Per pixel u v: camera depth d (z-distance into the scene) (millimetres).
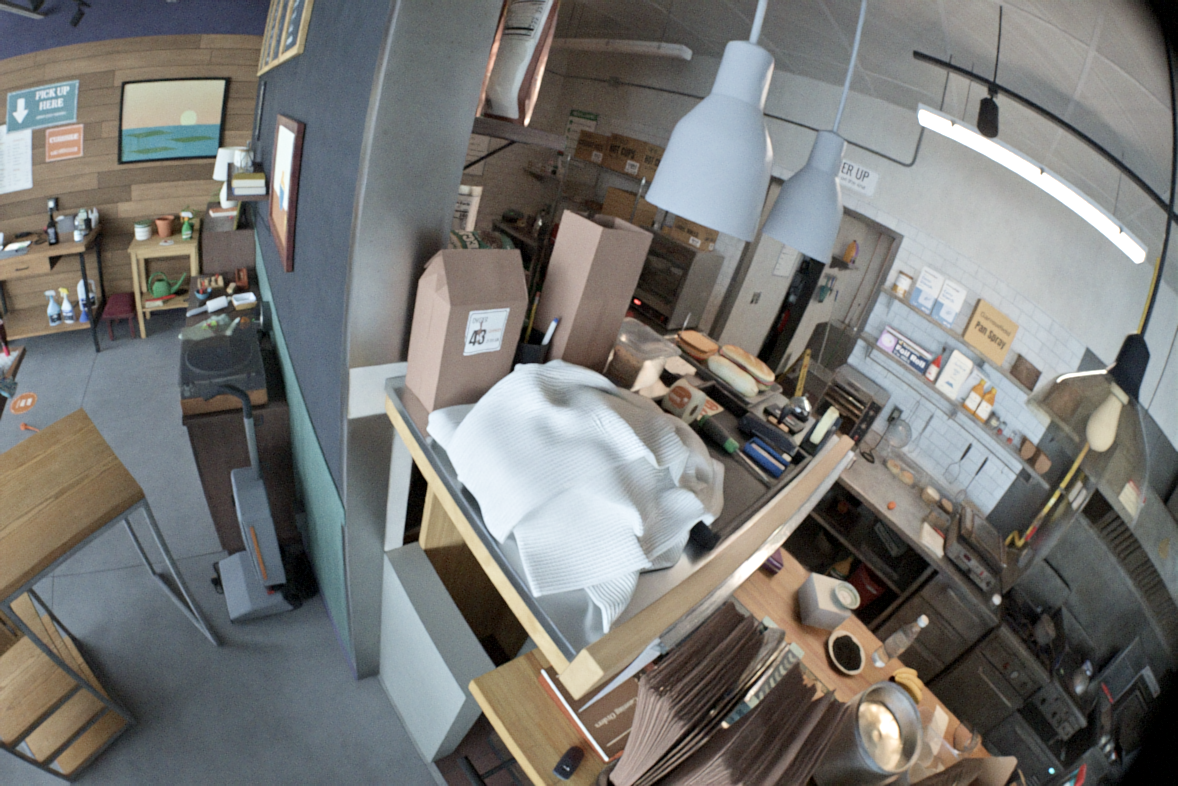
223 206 2630
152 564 1570
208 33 2325
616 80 3652
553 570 532
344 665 1535
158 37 2094
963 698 1087
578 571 532
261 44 2627
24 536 630
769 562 1100
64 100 1851
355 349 742
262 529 1393
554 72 4126
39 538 654
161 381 2623
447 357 705
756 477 793
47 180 2075
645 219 3467
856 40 605
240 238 2343
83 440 957
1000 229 1450
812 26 1505
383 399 838
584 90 4053
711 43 2518
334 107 746
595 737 570
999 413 1578
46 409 1981
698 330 3385
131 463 1983
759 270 3278
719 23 2069
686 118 534
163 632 1332
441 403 751
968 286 1704
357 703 1408
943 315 1715
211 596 1576
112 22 1769
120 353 2710
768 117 2633
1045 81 519
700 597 513
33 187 2008
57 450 882
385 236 664
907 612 1541
